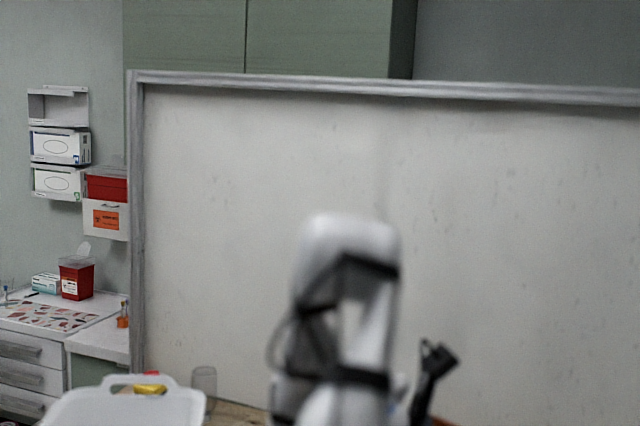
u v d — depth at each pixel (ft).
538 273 4.240
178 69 6.240
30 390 7.062
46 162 8.380
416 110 4.377
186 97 4.991
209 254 5.165
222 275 5.146
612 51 5.836
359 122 4.511
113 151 7.984
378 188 4.552
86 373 6.170
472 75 6.306
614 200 4.023
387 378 1.894
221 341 5.253
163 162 5.150
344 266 2.014
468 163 4.307
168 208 5.207
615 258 4.079
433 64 6.422
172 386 4.294
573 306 4.213
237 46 5.977
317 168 4.704
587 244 4.120
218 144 4.965
